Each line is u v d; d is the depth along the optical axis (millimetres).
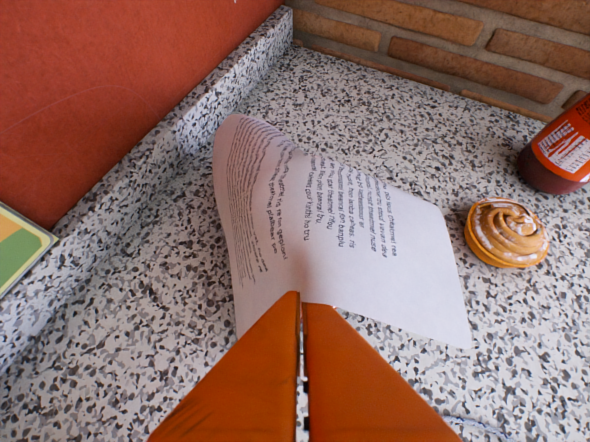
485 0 343
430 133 400
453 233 327
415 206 165
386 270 128
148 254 312
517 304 289
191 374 258
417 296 125
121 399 248
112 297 290
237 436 51
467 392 252
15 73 198
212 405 58
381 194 163
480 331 277
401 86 447
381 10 402
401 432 51
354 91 441
